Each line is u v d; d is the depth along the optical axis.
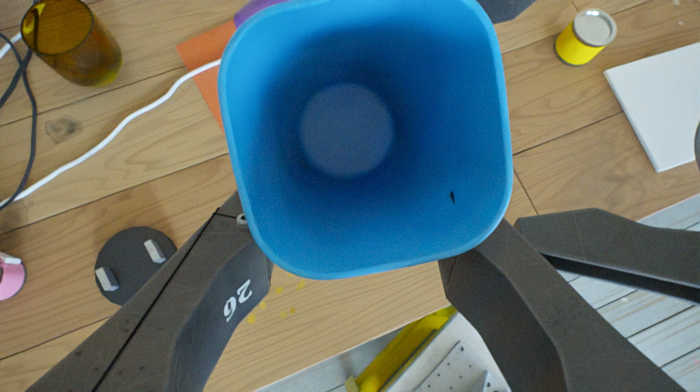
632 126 0.521
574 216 0.109
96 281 0.437
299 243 0.108
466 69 0.102
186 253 0.096
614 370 0.077
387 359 1.145
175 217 0.469
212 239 0.100
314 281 0.457
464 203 0.109
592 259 0.105
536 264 0.097
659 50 0.553
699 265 0.098
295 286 0.455
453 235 0.102
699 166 0.261
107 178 0.478
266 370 0.432
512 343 0.095
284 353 0.437
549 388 0.081
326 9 0.089
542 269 0.096
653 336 1.335
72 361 0.075
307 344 0.440
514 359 0.096
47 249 0.455
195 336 0.087
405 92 0.154
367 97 0.183
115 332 0.079
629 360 0.079
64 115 0.496
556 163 0.505
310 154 0.187
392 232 0.115
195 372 0.090
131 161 0.484
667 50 0.553
